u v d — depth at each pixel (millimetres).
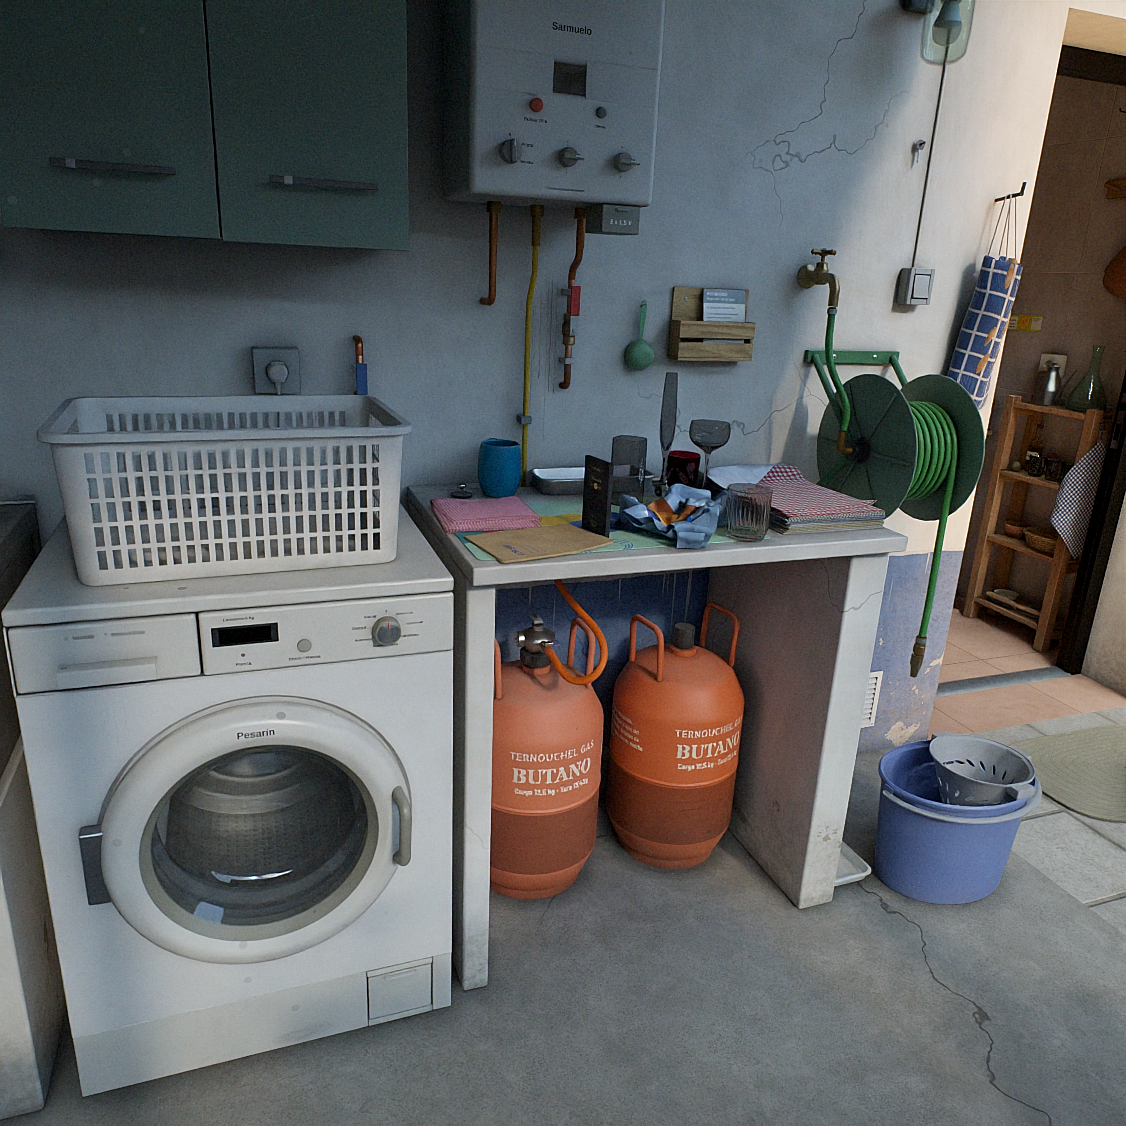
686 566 1474
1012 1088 1494
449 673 1379
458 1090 1443
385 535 1356
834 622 1711
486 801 1525
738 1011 1626
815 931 1837
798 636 1827
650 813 1942
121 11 1205
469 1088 1447
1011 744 2643
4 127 1199
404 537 1512
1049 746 2626
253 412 1686
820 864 1875
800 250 1990
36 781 1207
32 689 1165
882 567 1680
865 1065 1525
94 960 1318
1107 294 3172
